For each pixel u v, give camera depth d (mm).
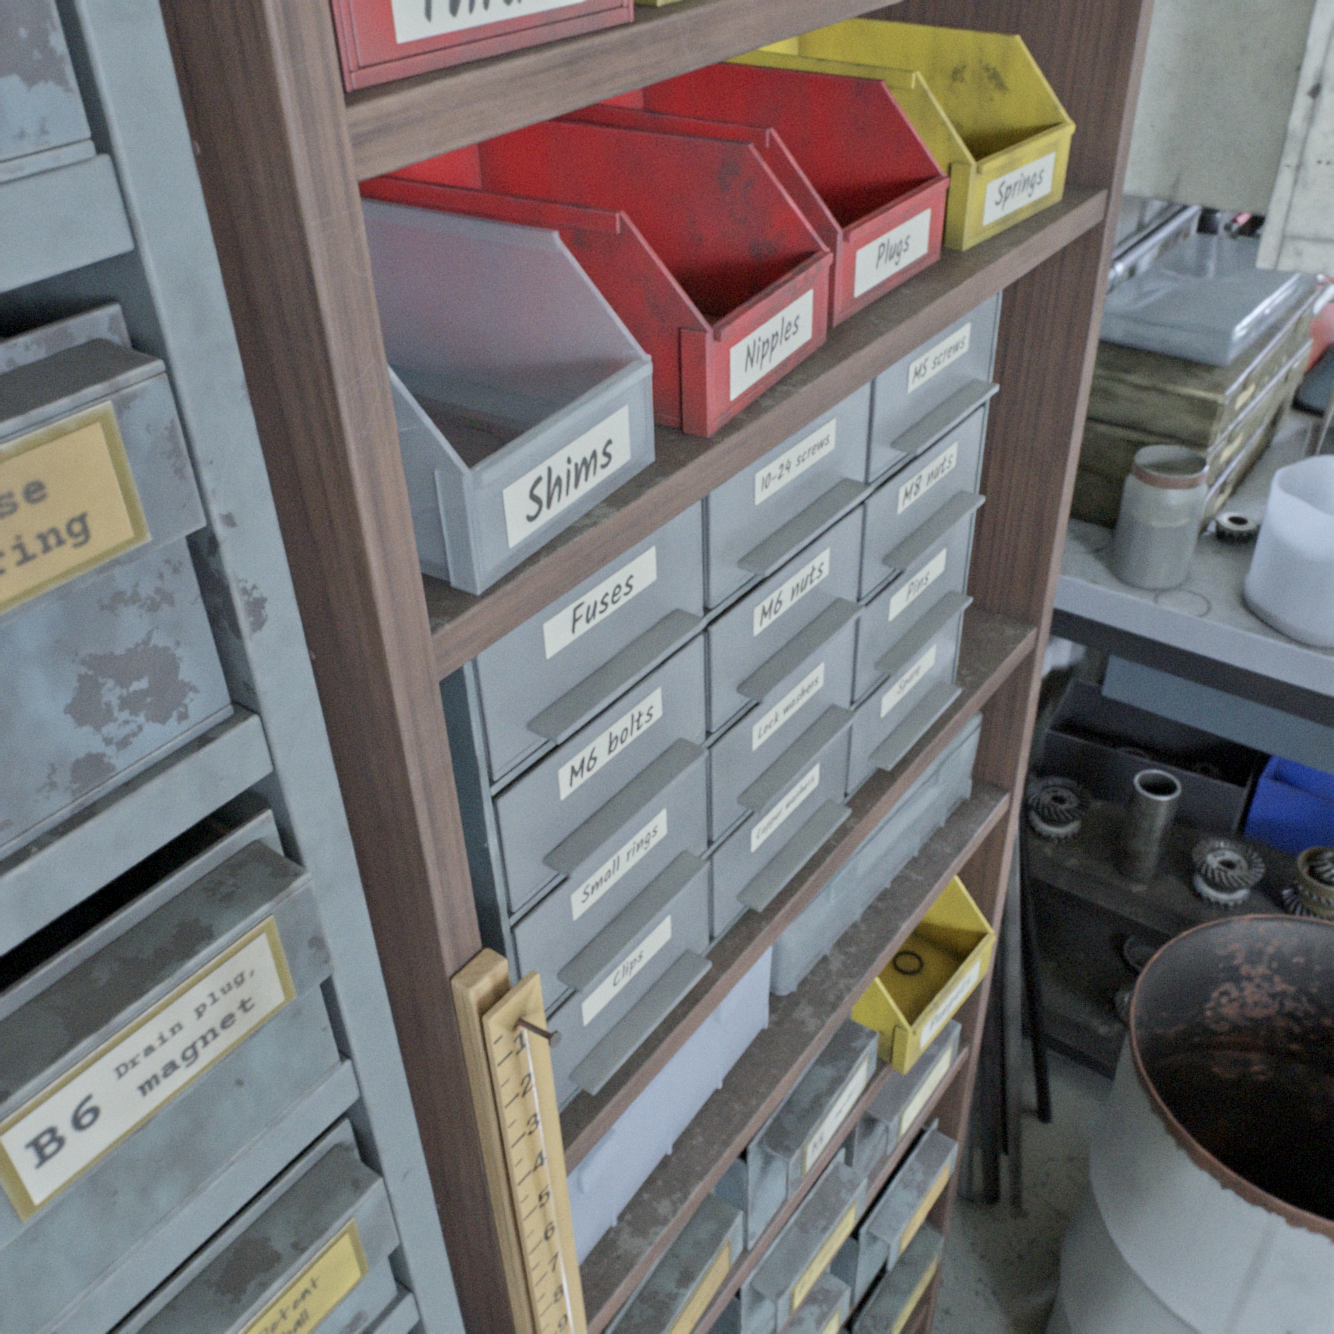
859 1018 1035
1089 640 1629
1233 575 1579
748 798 692
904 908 962
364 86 345
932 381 721
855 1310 1319
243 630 368
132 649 349
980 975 1097
